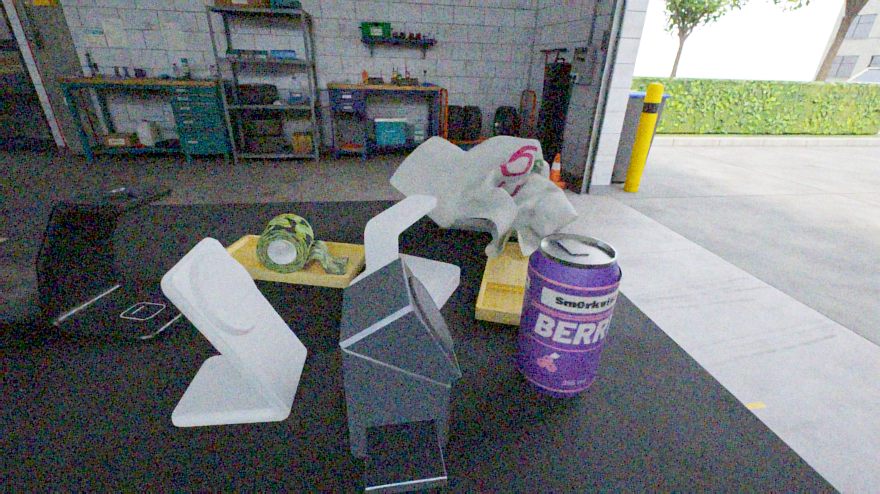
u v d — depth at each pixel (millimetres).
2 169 4223
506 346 376
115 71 4565
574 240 307
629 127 4123
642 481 257
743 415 309
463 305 438
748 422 303
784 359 1790
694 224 3330
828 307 2202
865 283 2470
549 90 4284
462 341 381
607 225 3249
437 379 246
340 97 4629
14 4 3997
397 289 242
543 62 4972
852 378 1690
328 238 590
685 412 310
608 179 3988
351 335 226
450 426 291
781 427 1445
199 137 4540
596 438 286
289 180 4166
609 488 252
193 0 4481
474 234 621
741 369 1721
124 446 269
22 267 485
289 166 4703
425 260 491
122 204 314
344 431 285
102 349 356
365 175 4436
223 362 329
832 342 1914
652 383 337
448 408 260
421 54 5080
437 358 239
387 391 243
